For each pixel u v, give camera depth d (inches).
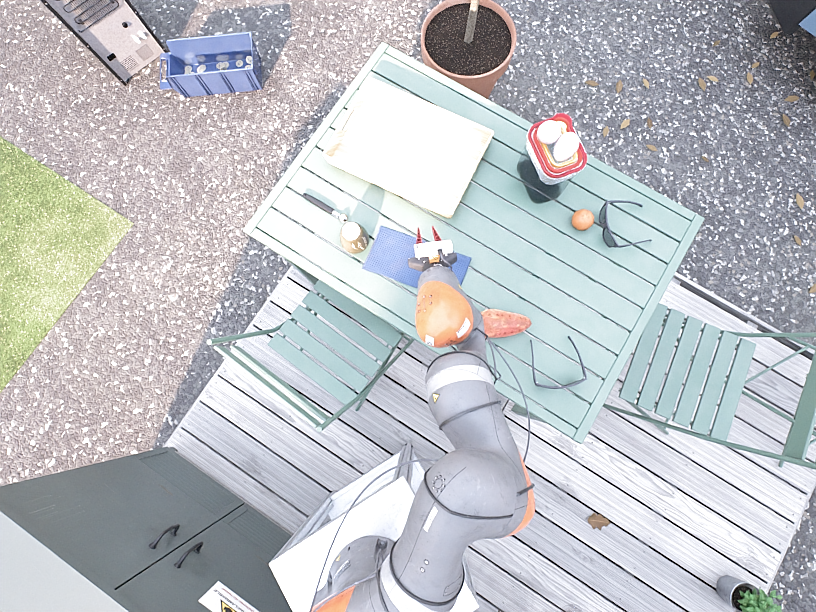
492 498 26.12
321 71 90.22
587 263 51.81
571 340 49.44
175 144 87.54
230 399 77.81
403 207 53.43
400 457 62.65
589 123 87.22
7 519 40.99
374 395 77.62
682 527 72.95
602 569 71.88
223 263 82.76
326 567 45.10
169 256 83.16
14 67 91.35
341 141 54.81
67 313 81.34
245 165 86.48
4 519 40.99
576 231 52.57
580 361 48.27
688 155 85.65
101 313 81.25
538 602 71.09
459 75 72.86
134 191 85.75
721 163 85.17
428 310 36.93
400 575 27.97
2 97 90.05
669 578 71.51
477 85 74.98
